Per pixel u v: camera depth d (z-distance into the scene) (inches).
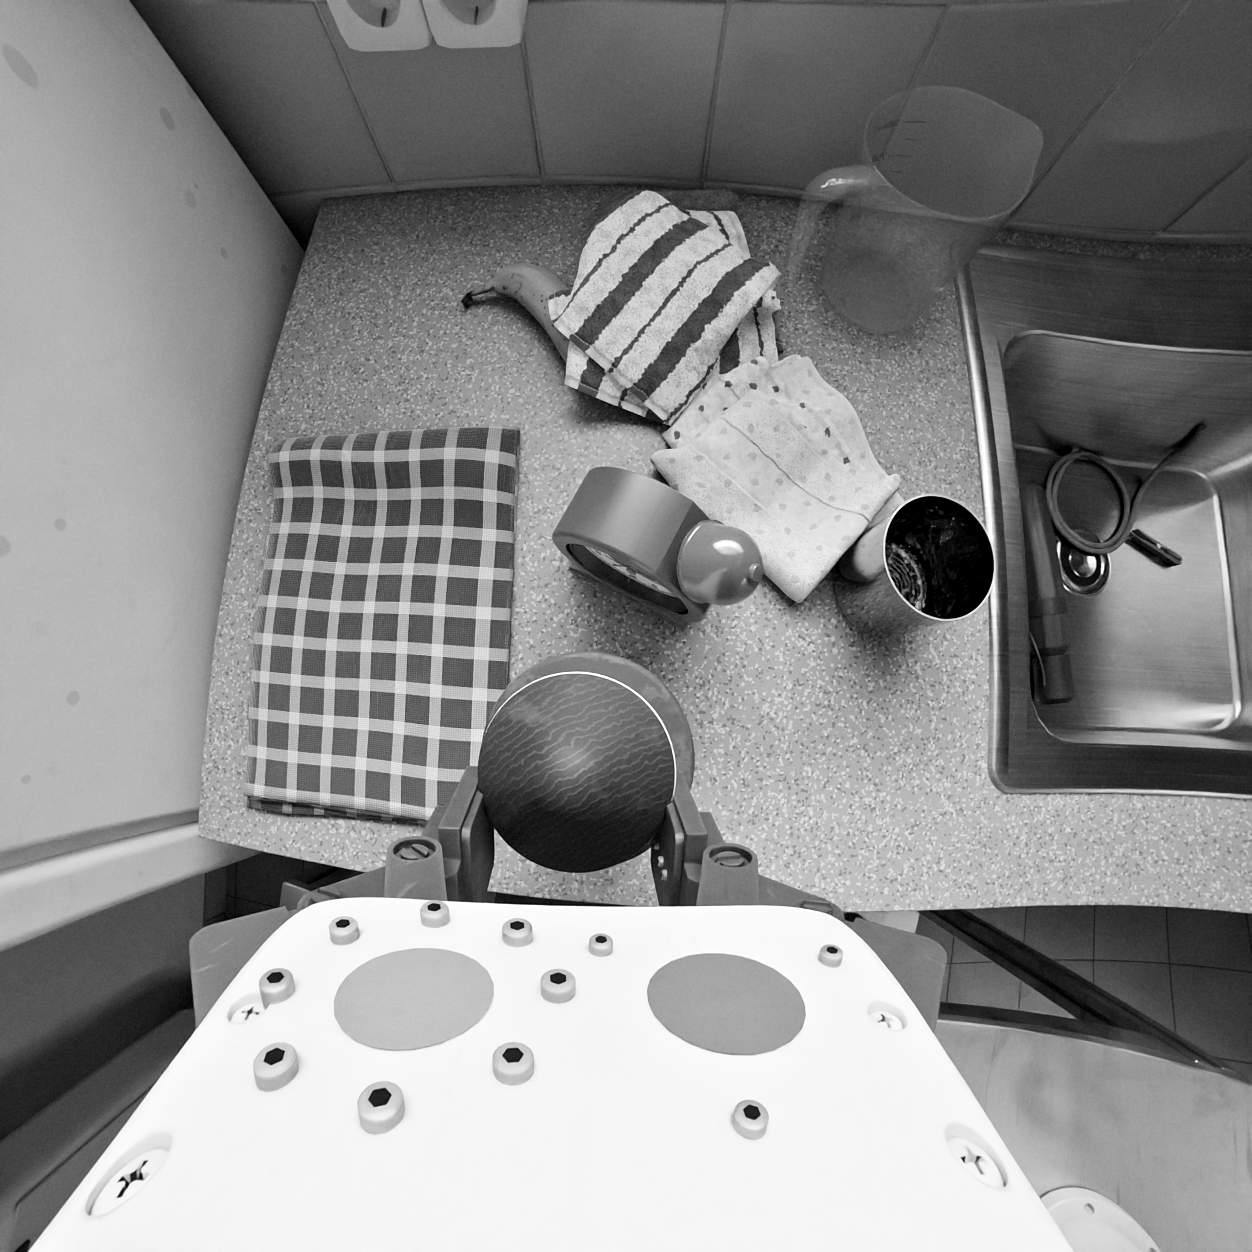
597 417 17.82
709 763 16.21
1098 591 23.77
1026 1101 18.64
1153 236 18.20
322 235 19.50
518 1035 2.34
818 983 2.79
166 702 16.32
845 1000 2.65
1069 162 15.96
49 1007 32.42
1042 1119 18.52
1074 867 15.23
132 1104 31.30
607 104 15.98
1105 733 20.76
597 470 13.75
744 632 16.70
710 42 13.87
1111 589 23.82
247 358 18.74
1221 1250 17.80
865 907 15.41
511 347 18.31
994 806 15.65
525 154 18.08
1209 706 22.81
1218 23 12.90
